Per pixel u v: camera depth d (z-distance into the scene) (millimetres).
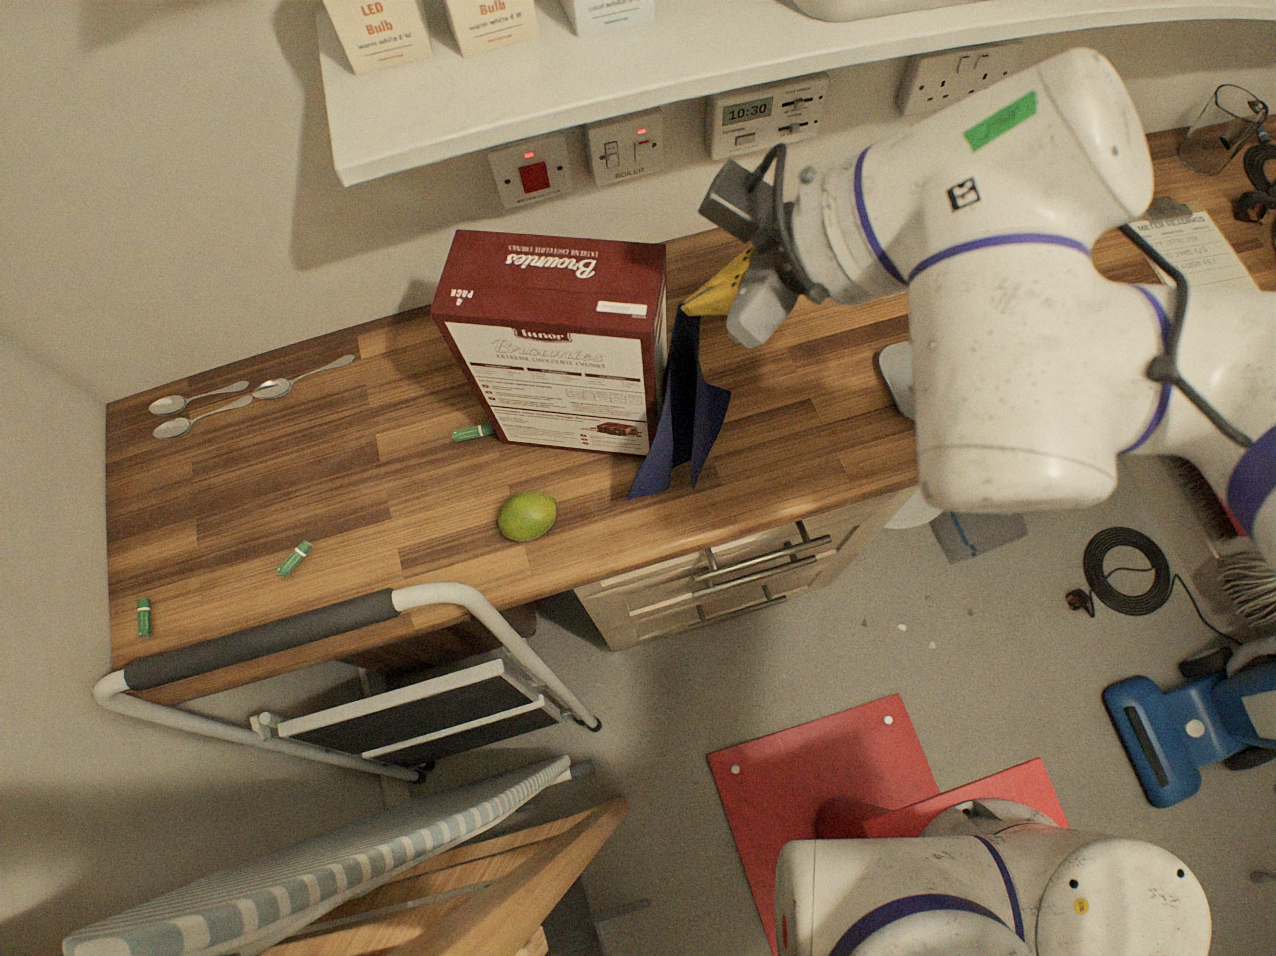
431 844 631
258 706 1090
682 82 501
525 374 697
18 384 758
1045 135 327
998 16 521
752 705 1601
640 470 753
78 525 804
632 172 819
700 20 525
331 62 527
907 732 1552
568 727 1598
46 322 760
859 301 477
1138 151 346
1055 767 1516
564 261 628
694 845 1494
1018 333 339
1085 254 352
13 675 633
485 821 730
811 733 1560
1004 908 516
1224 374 331
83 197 638
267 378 927
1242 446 315
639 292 612
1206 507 1565
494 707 1136
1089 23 537
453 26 499
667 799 1532
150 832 751
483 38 509
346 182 493
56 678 692
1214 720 1429
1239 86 981
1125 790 1488
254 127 641
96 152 601
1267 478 302
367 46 498
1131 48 860
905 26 517
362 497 856
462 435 867
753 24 521
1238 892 1381
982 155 353
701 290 587
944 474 360
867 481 838
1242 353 330
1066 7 527
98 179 627
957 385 355
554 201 857
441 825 658
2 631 637
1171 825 1451
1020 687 1588
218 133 633
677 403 853
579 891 1464
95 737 720
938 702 1584
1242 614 1449
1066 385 333
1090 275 352
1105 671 1591
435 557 823
